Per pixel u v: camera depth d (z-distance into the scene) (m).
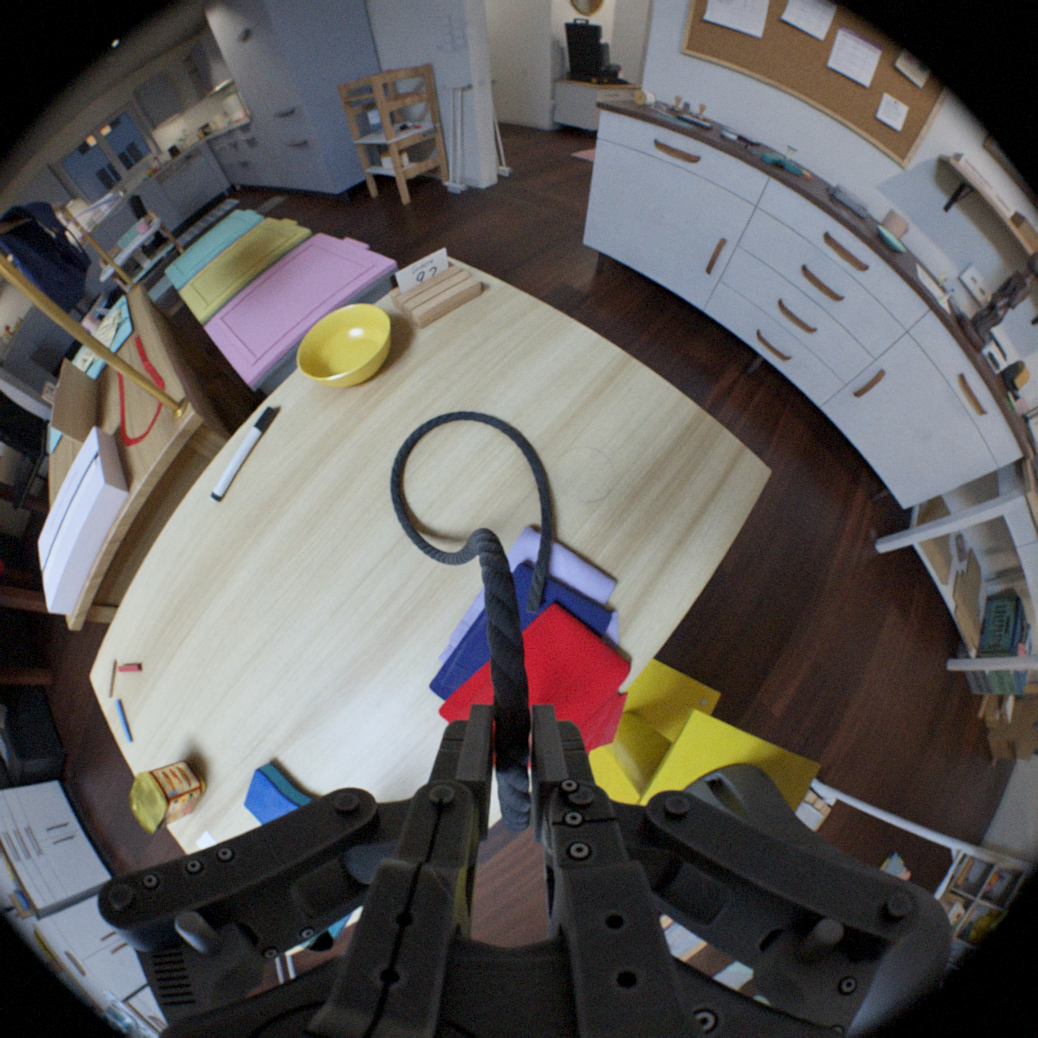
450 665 0.312
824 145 0.387
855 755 0.818
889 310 0.507
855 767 0.804
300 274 0.571
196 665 0.327
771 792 0.329
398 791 0.293
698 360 1.229
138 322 0.467
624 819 0.054
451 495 0.362
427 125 1.207
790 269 0.692
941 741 0.729
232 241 0.689
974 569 0.758
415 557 0.349
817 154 0.440
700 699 0.932
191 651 0.331
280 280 0.573
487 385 0.392
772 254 0.700
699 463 0.361
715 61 0.337
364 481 0.370
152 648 0.332
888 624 0.932
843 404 0.880
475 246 1.444
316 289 0.550
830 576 1.003
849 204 0.432
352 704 0.316
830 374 0.848
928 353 0.470
